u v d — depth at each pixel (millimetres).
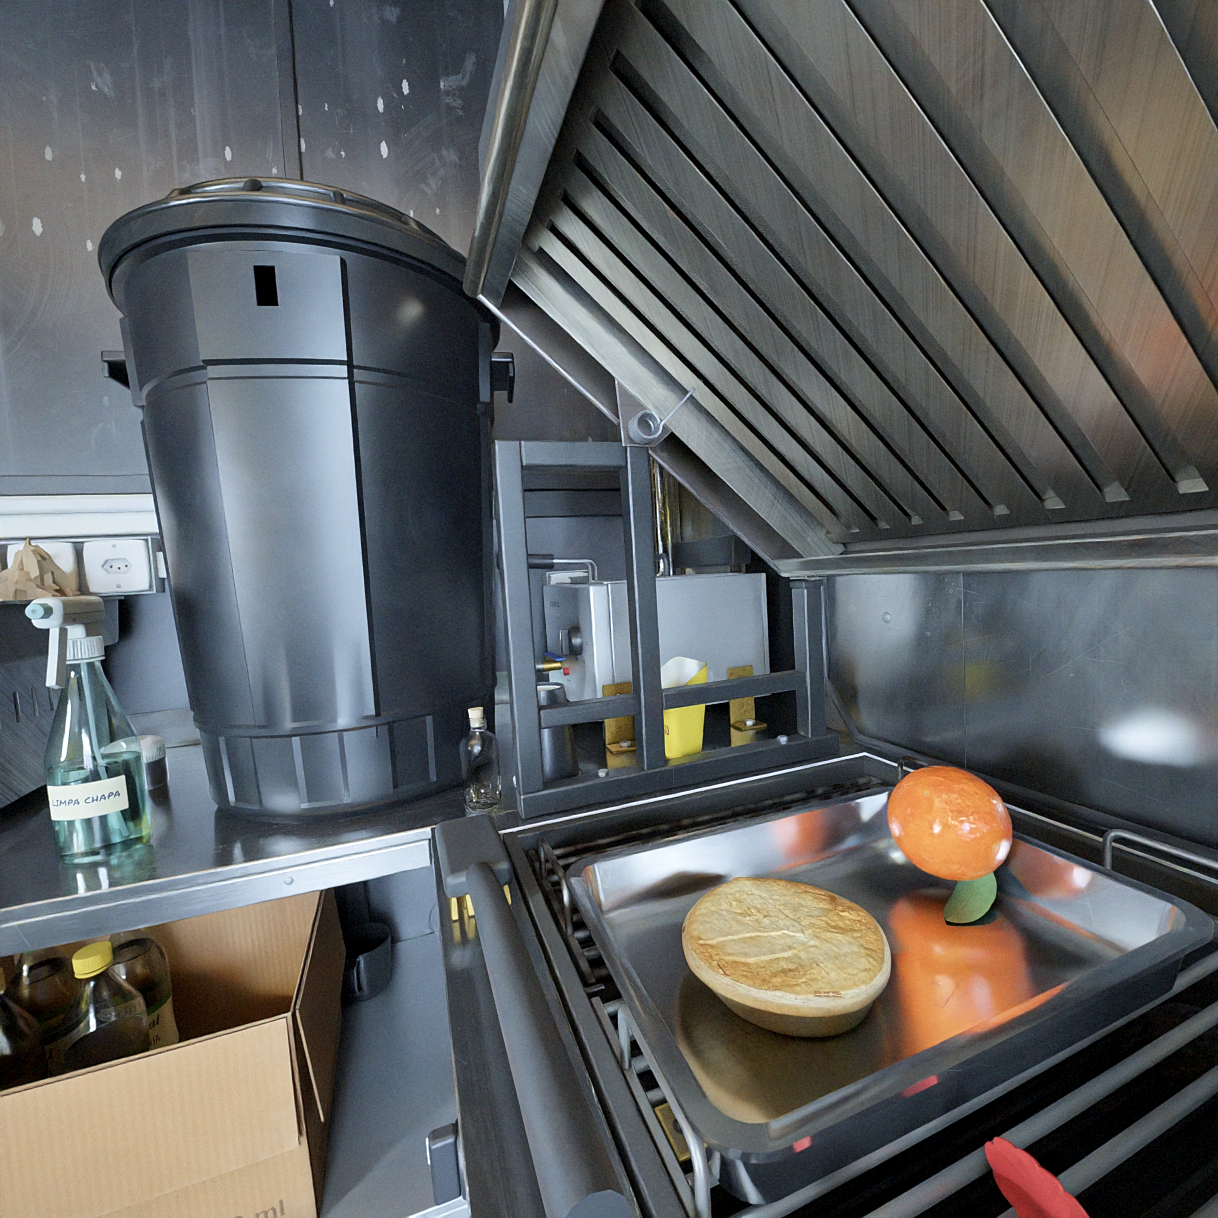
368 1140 645
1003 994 303
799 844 449
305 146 914
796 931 318
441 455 593
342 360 512
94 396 831
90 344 827
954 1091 235
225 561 522
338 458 521
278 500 513
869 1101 206
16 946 428
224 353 490
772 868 438
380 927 933
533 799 540
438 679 601
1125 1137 225
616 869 398
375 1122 667
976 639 564
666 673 726
